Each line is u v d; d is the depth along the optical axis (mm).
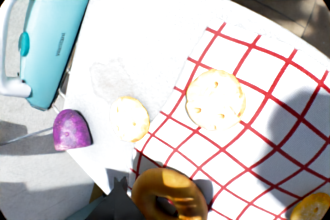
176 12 201
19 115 445
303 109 157
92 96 296
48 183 698
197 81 188
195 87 189
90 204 1138
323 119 147
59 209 877
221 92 177
